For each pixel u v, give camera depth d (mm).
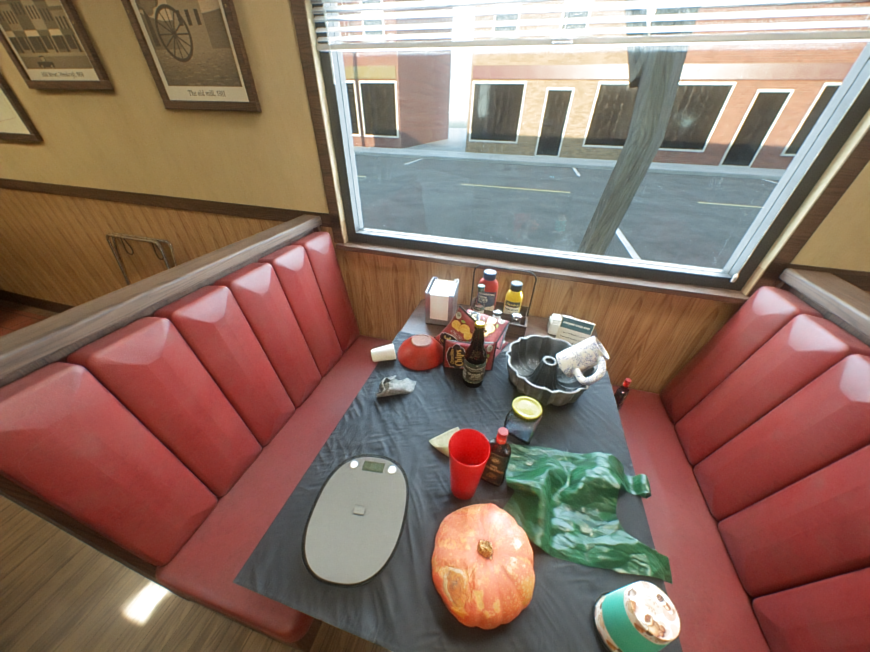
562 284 1217
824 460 697
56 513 632
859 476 621
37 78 1327
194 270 847
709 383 1077
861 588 576
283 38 1003
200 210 1502
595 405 890
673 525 895
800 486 723
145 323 730
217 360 877
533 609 517
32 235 2026
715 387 1059
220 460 900
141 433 716
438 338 1032
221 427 895
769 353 885
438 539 534
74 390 598
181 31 1064
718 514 904
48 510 621
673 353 1254
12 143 1603
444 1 861
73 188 1659
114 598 1075
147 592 1090
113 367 656
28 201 1837
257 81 1100
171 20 1053
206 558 810
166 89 1196
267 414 1055
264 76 1084
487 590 463
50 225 1911
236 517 886
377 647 992
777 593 709
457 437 629
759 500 814
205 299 840
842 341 737
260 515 890
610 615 460
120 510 680
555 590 538
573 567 566
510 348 948
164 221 1621
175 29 1065
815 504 676
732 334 1029
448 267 1314
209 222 1539
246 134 1224
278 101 1119
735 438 922
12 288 2535
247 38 1031
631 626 422
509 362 894
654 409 1261
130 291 740
